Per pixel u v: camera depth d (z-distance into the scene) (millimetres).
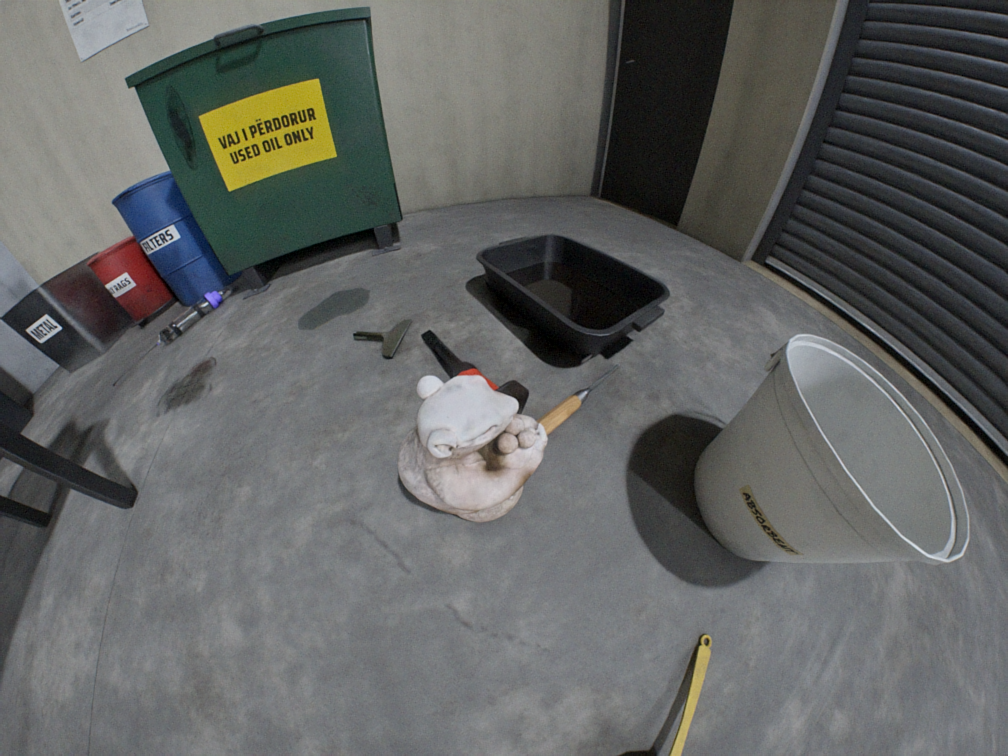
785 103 446
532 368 442
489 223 1109
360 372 435
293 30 302
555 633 169
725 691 91
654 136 1136
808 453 112
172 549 153
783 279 823
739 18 380
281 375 424
